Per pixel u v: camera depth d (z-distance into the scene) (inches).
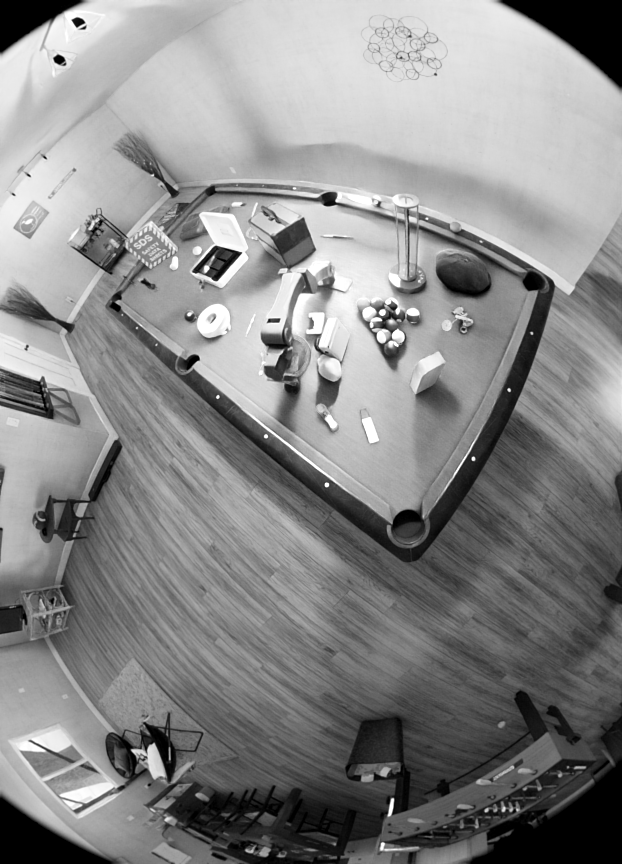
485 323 33.82
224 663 64.31
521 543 47.13
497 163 33.88
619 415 39.59
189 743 58.32
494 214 50.31
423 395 35.48
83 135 59.86
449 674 44.17
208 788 46.18
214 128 70.26
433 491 31.31
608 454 40.15
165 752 41.04
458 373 34.25
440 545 54.65
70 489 85.89
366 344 39.61
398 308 37.07
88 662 84.73
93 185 91.12
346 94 37.17
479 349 33.64
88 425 84.67
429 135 39.18
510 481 51.52
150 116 65.17
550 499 46.28
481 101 19.09
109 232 122.51
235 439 77.38
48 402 67.56
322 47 20.98
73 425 76.48
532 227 43.35
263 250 50.78
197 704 63.07
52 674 78.13
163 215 129.07
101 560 88.80
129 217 125.84
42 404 66.16
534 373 53.08
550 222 36.74
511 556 47.40
